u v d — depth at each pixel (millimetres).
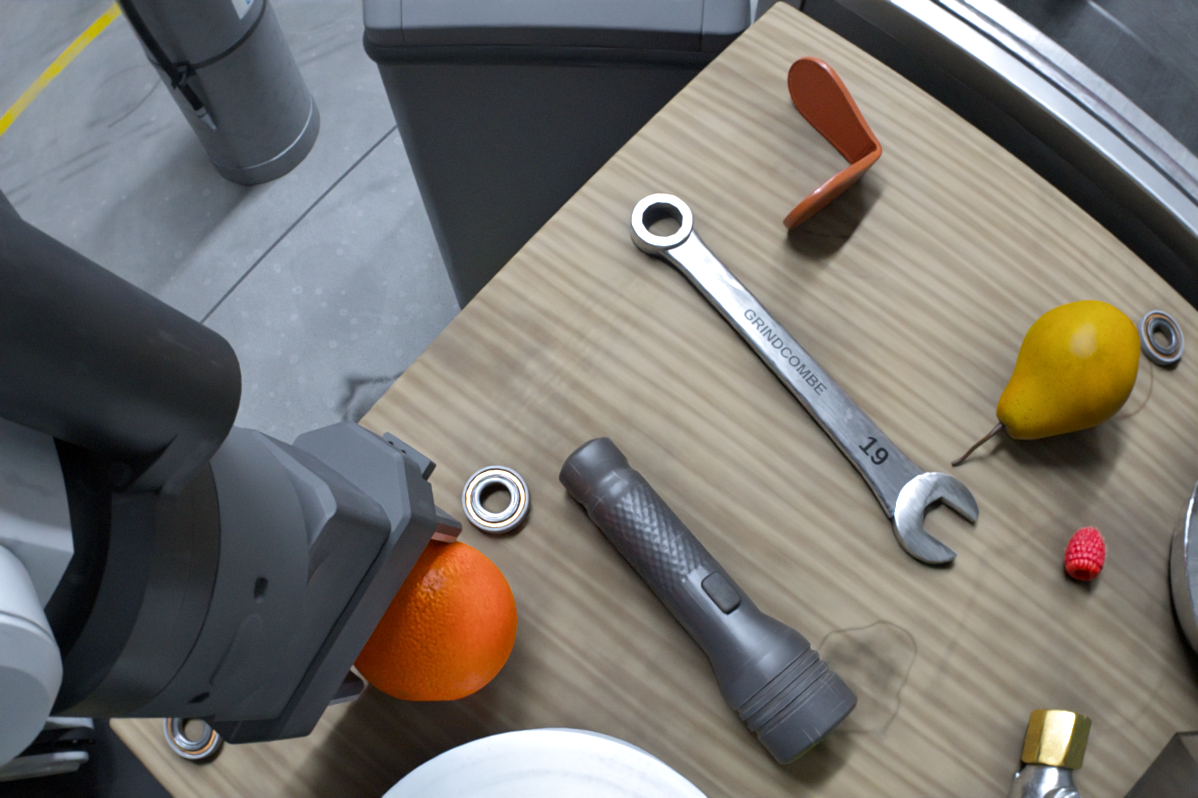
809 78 474
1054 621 425
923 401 454
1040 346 412
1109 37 779
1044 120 490
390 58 800
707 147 492
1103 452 447
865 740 412
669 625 427
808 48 512
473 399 455
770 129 496
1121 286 472
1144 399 455
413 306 1403
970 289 470
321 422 1357
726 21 754
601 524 418
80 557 174
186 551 194
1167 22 730
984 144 495
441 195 1054
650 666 422
